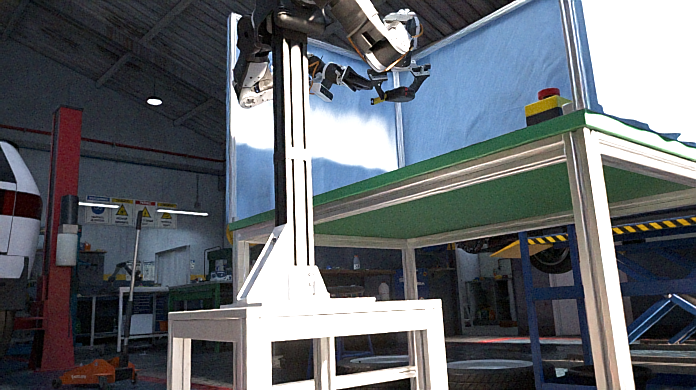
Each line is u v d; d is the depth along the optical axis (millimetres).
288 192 1154
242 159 1980
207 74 10937
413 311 1030
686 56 1220
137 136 12326
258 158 2036
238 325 875
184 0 8897
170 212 12515
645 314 3449
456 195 1441
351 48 9459
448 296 8097
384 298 6533
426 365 1032
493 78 2132
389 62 1198
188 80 10676
